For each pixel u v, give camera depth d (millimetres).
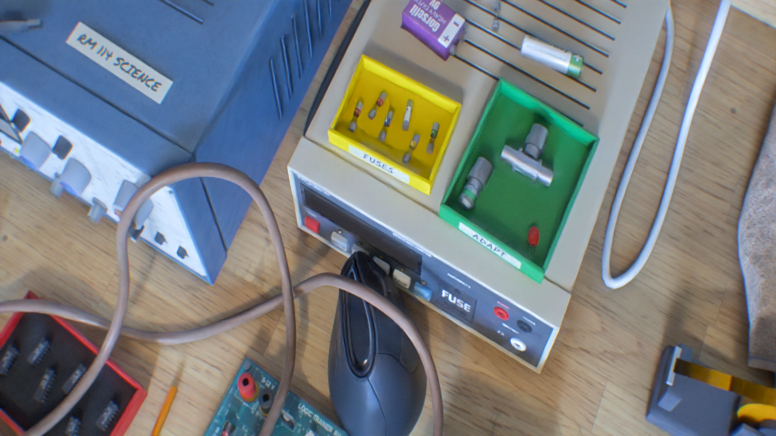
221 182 649
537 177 632
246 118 653
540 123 656
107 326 686
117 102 597
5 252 718
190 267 704
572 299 714
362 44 681
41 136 654
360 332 635
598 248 730
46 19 619
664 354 683
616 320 709
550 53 665
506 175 641
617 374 694
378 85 665
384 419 639
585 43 686
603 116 664
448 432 675
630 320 709
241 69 614
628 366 696
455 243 625
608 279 714
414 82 653
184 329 699
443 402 683
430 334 702
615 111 666
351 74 672
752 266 703
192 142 588
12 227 725
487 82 672
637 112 775
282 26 658
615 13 696
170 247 692
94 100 597
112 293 708
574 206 638
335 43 793
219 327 692
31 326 689
